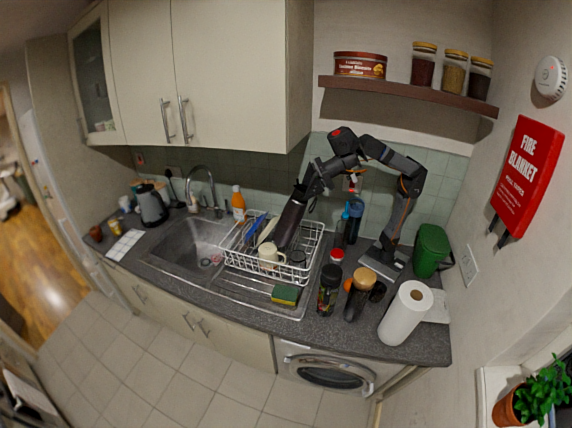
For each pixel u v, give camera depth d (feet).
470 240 2.243
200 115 2.275
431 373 2.154
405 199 2.504
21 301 4.405
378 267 3.071
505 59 1.419
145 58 2.057
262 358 3.441
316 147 3.169
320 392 3.893
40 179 3.107
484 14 1.439
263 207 4.070
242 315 2.520
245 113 2.113
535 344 0.957
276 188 3.764
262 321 2.460
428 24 1.831
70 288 5.542
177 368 4.175
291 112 2.131
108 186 4.084
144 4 1.656
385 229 2.915
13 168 9.916
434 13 1.721
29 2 0.918
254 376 4.213
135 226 3.929
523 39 1.021
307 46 2.215
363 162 3.056
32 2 0.972
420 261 2.794
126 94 2.420
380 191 3.194
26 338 3.405
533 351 1.001
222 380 4.074
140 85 2.282
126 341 4.507
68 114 2.783
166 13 1.691
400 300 1.830
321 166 2.178
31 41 1.485
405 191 2.452
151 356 4.312
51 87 2.257
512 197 1.379
